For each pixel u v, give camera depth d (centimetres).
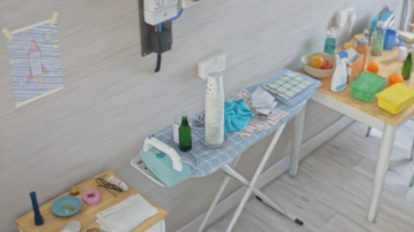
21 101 213.2
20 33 201.5
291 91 293.9
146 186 286.3
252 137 266.1
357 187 368.7
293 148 364.6
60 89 224.4
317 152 398.9
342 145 405.9
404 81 331.3
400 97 303.6
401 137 414.1
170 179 235.2
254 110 284.5
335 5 348.0
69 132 236.5
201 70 278.2
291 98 291.4
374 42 352.5
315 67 331.5
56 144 233.9
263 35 307.0
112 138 256.0
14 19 197.6
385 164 317.1
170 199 304.8
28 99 215.2
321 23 344.4
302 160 391.5
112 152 259.5
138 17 239.0
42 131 226.1
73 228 224.6
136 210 236.4
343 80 318.8
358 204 355.4
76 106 233.8
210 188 328.1
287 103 288.7
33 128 222.2
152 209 237.1
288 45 328.0
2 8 192.5
